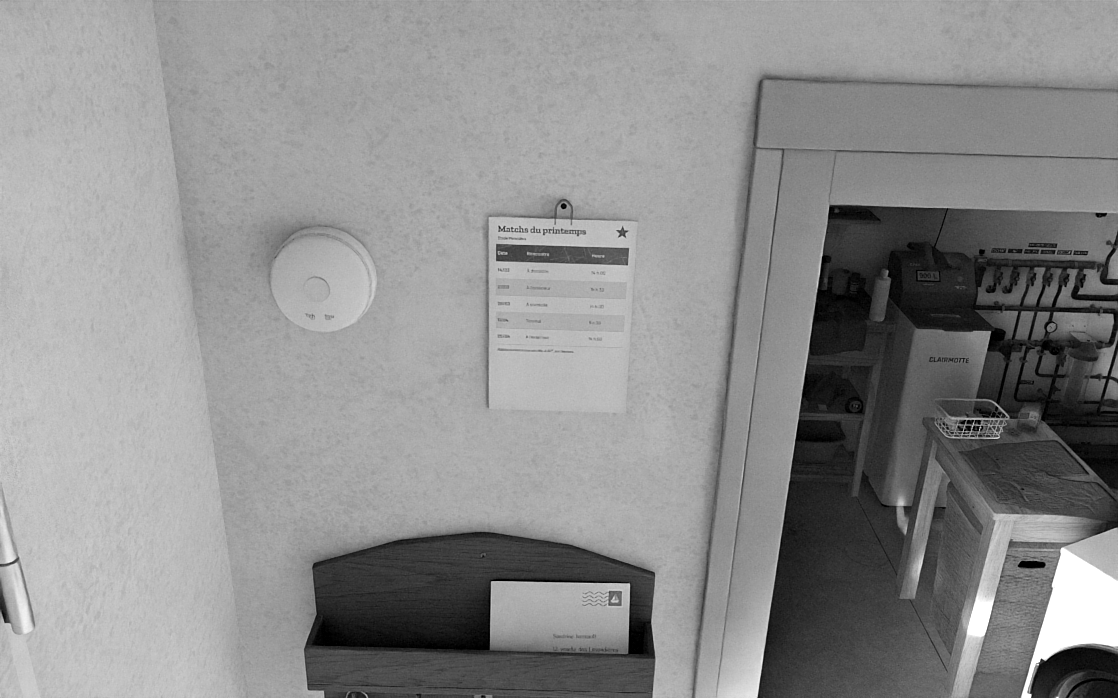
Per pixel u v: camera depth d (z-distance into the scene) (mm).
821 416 4094
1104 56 858
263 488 1051
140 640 857
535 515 1062
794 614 3493
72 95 712
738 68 865
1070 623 2472
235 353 984
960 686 3094
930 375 3896
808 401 4128
